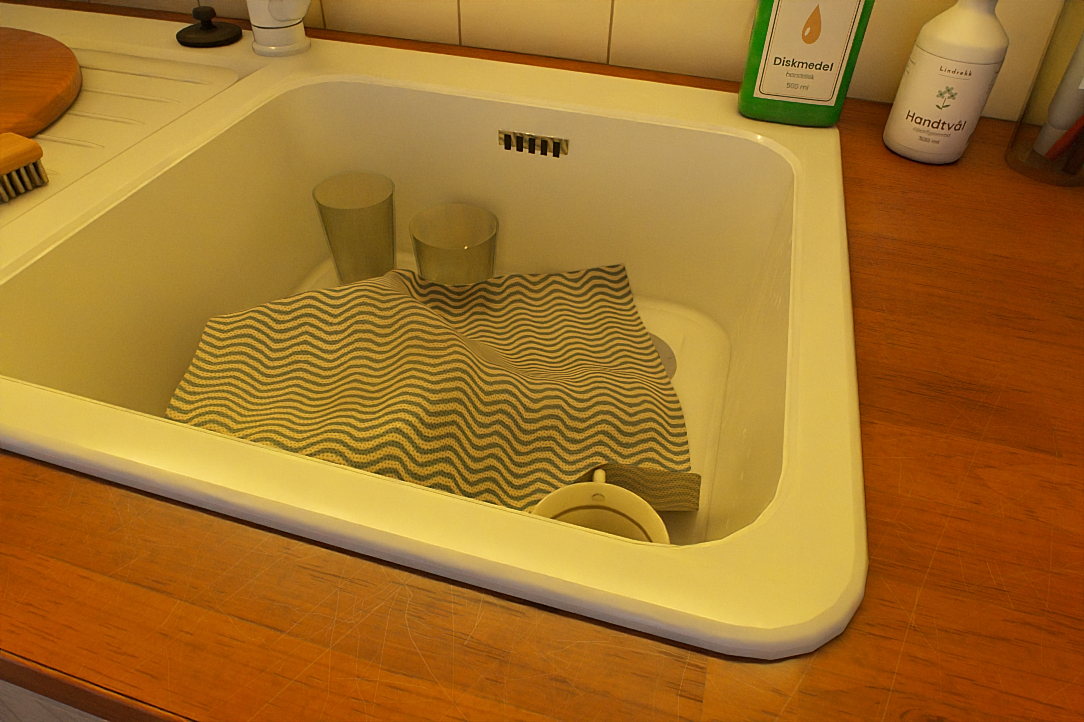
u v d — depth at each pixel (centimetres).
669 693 24.1
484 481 48.1
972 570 27.9
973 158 56.0
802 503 29.1
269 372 49.6
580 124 59.5
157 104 58.3
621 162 60.4
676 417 55.6
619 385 55.5
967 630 26.0
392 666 24.5
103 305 46.2
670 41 65.7
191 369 47.5
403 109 63.1
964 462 32.2
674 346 63.1
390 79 62.2
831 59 53.2
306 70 63.2
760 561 27.0
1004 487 31.1
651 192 61.2
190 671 24.1
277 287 64.1
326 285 68.3
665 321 65.7
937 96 51.5
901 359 37.4
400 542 27.2
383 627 25.5
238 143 56.4
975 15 48.9
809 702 23.9
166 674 24.0
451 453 46.5
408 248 71.6
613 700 23.8
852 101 64.0
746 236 59.3
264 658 24.5
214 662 24.3
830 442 31.7
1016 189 52.4
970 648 25.5
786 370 36.0
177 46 67.2
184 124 54.2
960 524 29.6
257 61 64.6
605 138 59.6
